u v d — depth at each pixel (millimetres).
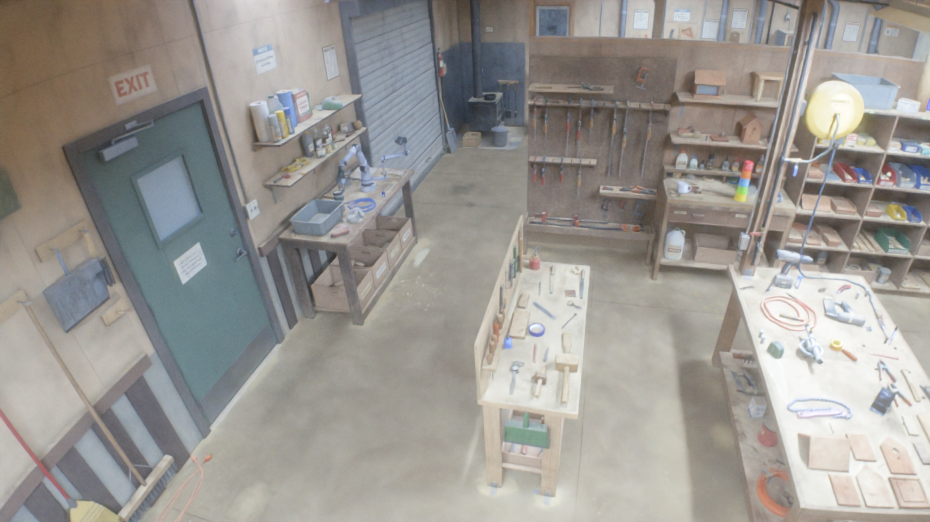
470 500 2851
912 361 2480
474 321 4246
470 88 8611
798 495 1892
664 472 2959
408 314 4353
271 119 3397
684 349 3879
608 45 4163
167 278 2856
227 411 3439
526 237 5035
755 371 3416
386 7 4968
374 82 5259
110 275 2358
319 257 4545
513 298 3098
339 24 4501
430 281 4779
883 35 6735
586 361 3801
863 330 2722
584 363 3784
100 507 2301
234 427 3319
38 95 1947
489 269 4930
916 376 2385
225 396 3447
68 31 2040
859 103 2513
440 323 4236
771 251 4601
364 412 3432
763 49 3897
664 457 3051
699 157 4499
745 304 2980
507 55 8179
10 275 1905
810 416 2213
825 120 2600
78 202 2228
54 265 2126
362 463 3078
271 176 3771
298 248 4196
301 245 3895
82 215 2257
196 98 2910
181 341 3002
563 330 2829
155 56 2580
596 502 2813
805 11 2364
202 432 3197
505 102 8611
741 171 4439
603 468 3006
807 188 4405
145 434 2733
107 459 2463
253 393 3592
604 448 3130
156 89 2619
